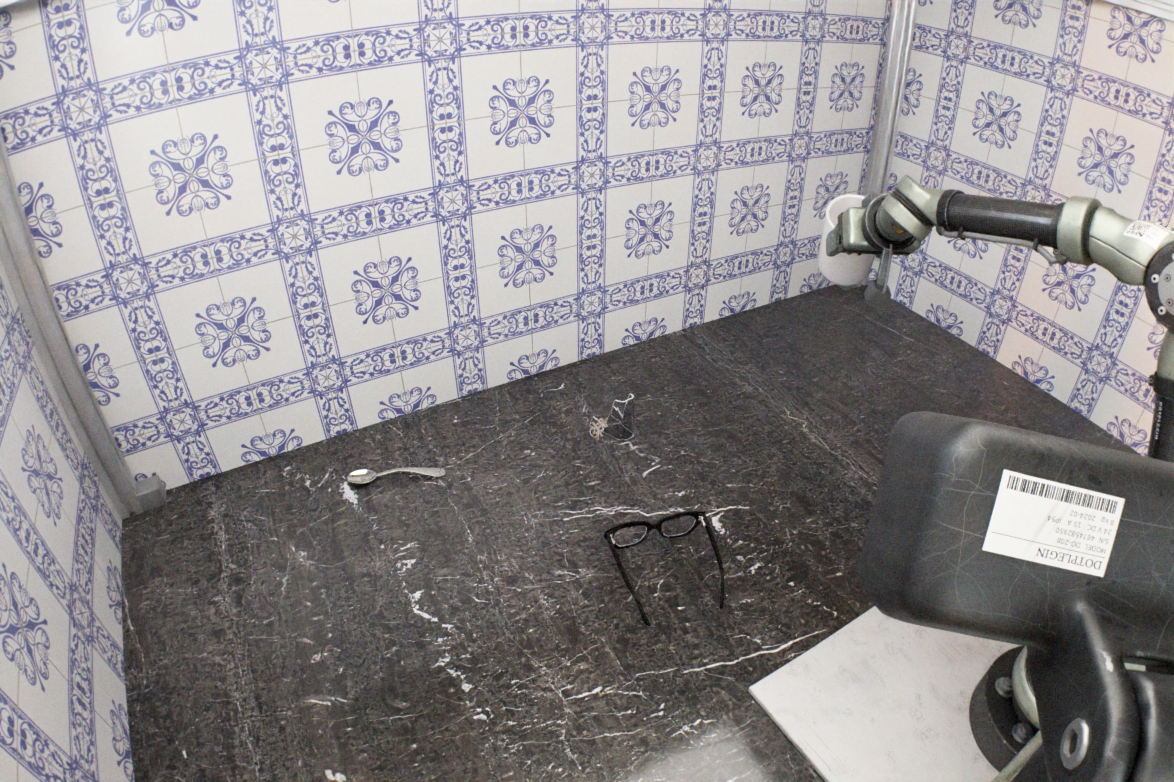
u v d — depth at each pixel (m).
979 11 1.066
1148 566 0.090
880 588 0.126
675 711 0.697
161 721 0.641
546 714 0.693
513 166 0.999
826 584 0.840
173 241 0.790
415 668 0.735
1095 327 1.069
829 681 0.711
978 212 0.586
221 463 0.989
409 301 1.027
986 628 0.100
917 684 0.699
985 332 1.299
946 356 1.301
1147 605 0.089
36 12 0.552
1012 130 1.102
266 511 0.932
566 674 0.736
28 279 0.669
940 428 0.114
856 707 0.681
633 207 1.151
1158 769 0.064
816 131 1.274
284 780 0.606
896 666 0.721
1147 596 0.089
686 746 0.662
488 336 1.138
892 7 1.194
